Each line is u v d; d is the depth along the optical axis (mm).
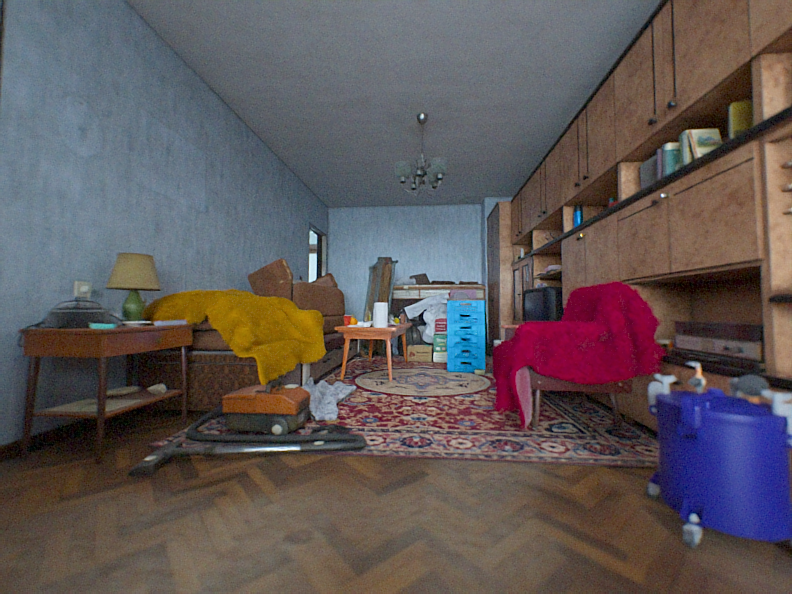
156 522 1081
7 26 1533
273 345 2248
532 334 1825
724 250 1359
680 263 1596
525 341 1797
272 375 2158
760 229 1222
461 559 926
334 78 2847
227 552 949
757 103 1244
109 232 2023
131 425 1980
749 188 1253
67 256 1787
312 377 3017
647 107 1837
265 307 2590
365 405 2391
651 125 1804
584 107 2562
